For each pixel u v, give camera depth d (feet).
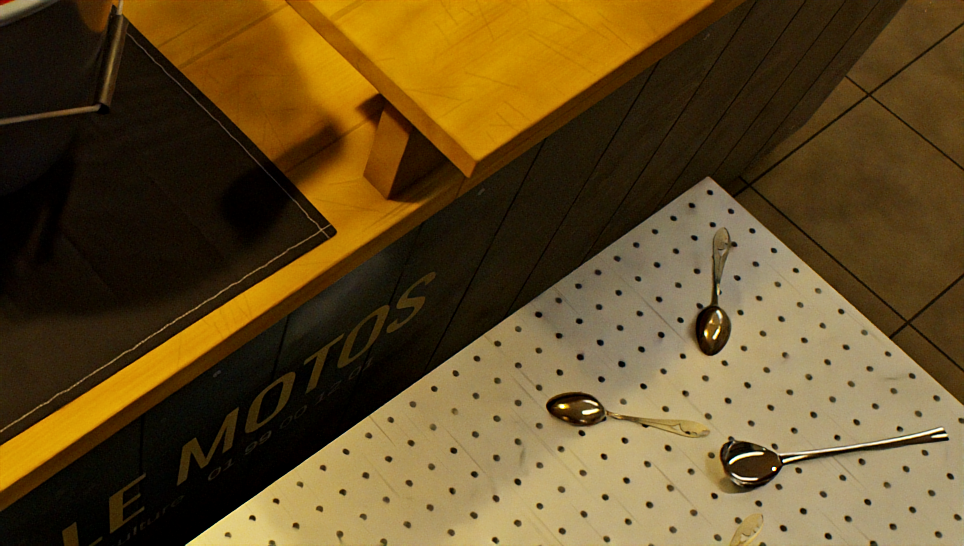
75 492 3.427
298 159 3.288
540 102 2.753
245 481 4.678
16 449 2.887
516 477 3.357
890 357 3.541
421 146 3.082
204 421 3.705
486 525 3.291
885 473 3.372
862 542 3.278
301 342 3.724
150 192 3.230
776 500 3.332
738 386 3.493
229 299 3.080
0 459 2.875
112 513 3.820
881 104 7.164
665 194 5.680
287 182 3.249
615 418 3.443
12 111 2.741
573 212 4.744
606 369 3.515
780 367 3.523
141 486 3.813
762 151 6.515
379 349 4.425
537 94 2.763
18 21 2.441
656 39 2.846
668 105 4.409
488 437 3.412
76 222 3.183
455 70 2.794
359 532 3.279
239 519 3.293
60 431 2.909
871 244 6.708
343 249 3.156
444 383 3.489
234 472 4.440
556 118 2.803
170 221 3.188
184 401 3.430
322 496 3.325
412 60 2.806
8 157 2.941
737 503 3.327
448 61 2.806
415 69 2.794
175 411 3.447
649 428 3.429
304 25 3.510
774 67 5.079
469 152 2.691
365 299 3.813
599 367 3.518
